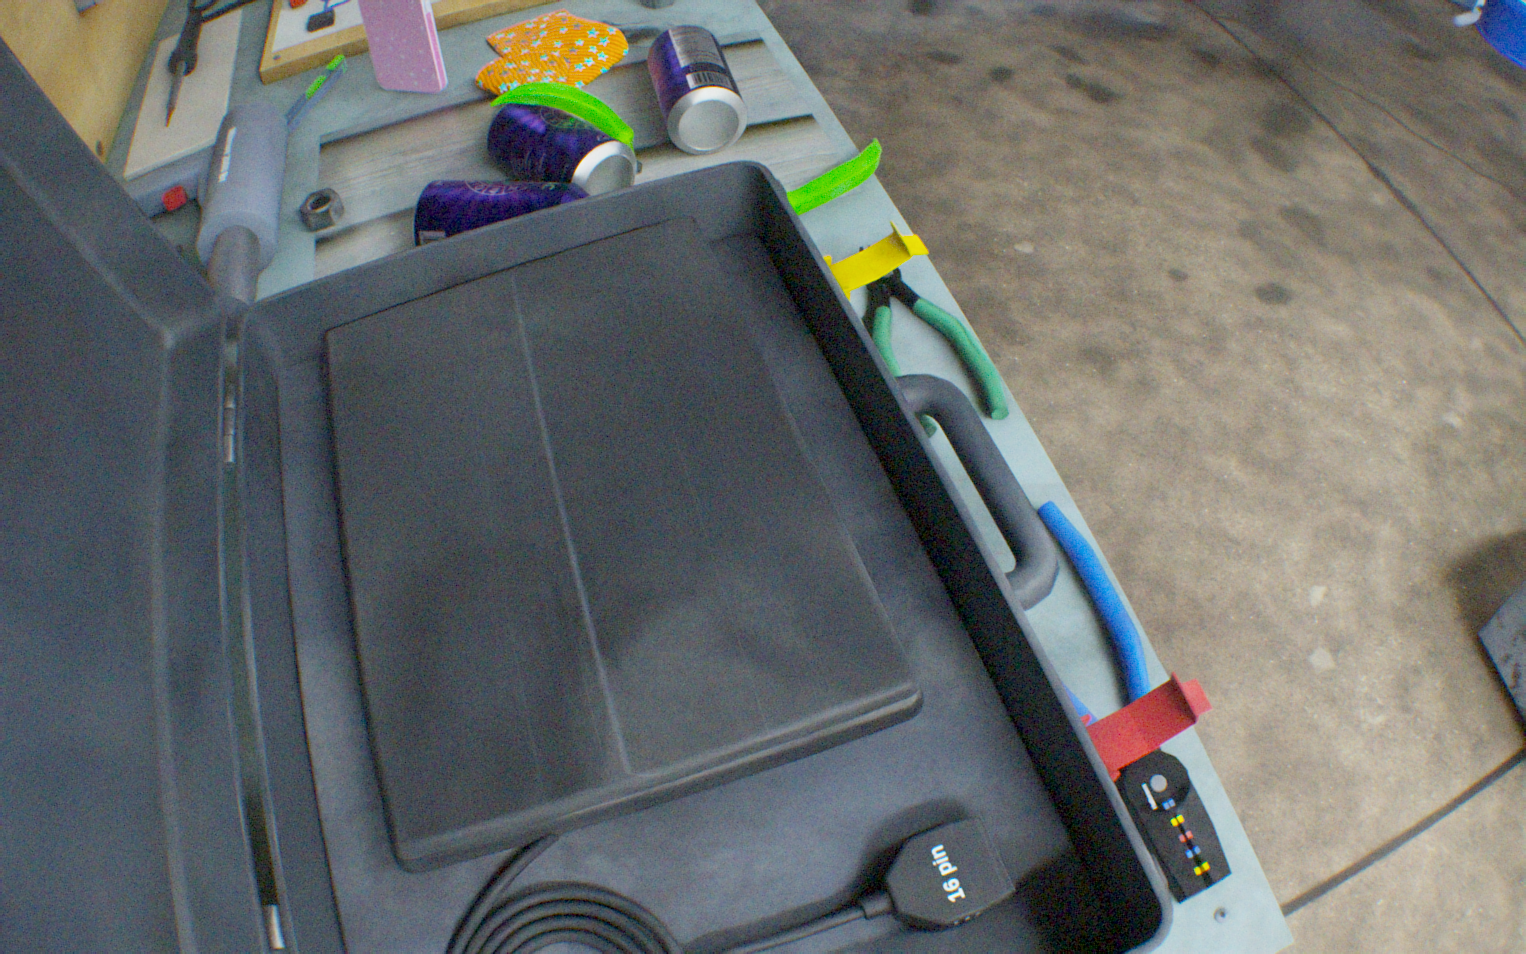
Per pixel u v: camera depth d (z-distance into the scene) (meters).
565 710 0.438
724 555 0.480
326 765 0.459
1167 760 0.462
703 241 0.606
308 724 0.471
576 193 0.645
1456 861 1.190
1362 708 1.353
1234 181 2.089
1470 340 1.810
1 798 0.285
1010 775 0.454
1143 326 1.815
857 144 2.141
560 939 0.408
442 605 0.471
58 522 0.392
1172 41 2.464
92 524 0.419
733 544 0.483
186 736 0.407
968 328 0.646
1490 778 1.259
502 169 0.757
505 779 0.420
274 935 0.352
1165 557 1.525
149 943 0.328
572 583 0.475
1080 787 0.417
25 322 0.410
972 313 1.834
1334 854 1.224
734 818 0.446
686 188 0.631
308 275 0.697
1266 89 2.342
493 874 0.430
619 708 0.438
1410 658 1.396
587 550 0.485
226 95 0.856
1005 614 0.452
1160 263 1.918
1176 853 0.434
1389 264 1.941
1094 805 0.407
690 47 0.746
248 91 0.872
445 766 0.424
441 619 0.466
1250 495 1.589
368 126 0.808
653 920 0.413
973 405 0.609
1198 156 2.140
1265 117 2.258
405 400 0.546
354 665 0.491
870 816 0.445
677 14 0.897
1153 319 1.826
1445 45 2.638
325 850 0.434
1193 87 2.323
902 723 0.472
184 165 0.736
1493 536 1.522
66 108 0.728
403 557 0.487
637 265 0.596
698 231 0.612
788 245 0.620
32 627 0.346
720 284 0.583
